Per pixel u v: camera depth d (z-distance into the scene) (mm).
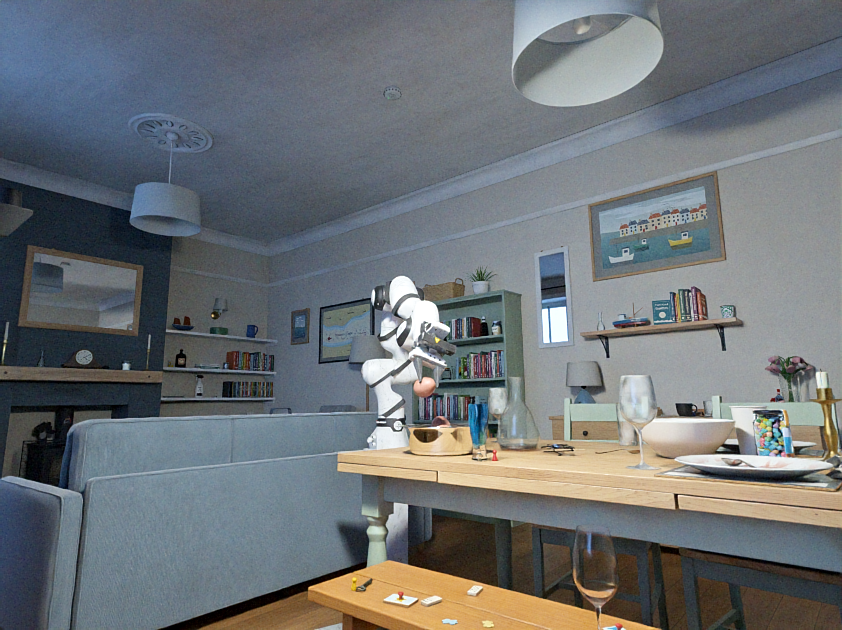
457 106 3794
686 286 3638
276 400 6553
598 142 4167
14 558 2091
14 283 4582
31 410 4894
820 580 1421
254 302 6787
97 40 3099
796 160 3322
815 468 955
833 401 1208
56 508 1880
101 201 5171
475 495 1409
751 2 2869
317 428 2881
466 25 2993
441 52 3216
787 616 2306
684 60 3332
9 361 4493
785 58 3325
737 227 3483
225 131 4107
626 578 2791
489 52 3222
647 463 1307
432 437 1528
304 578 2564
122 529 1991
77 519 1888
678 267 3674
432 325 1626
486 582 2741
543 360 4265
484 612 1173
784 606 2417
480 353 4385
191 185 5095
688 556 1638
